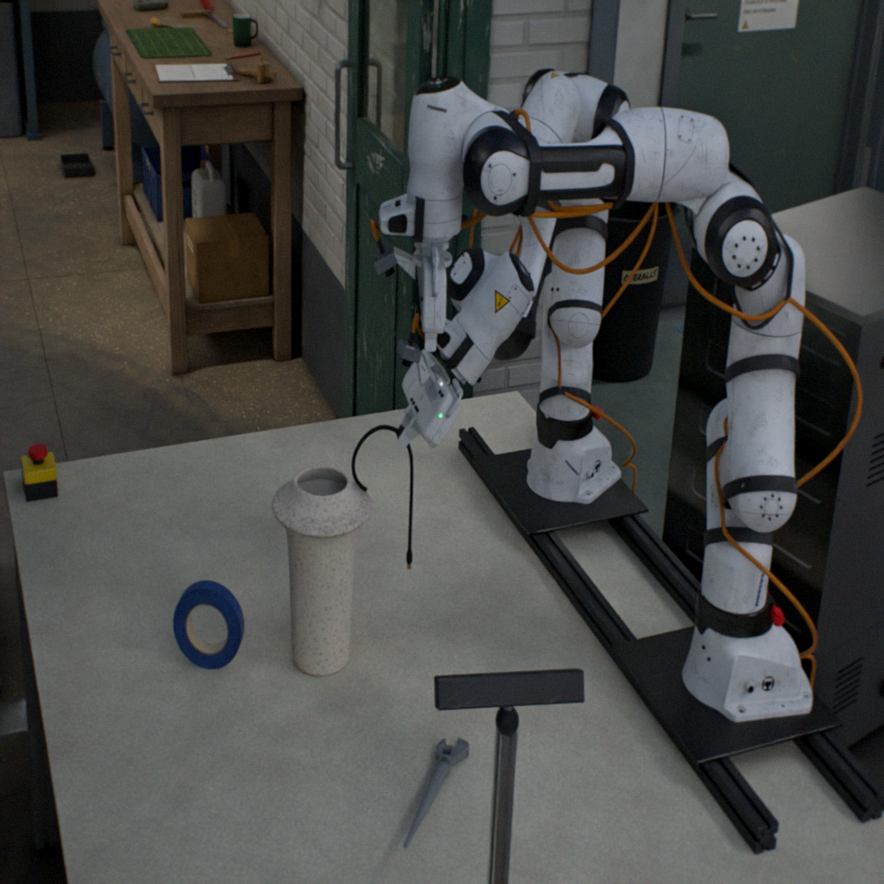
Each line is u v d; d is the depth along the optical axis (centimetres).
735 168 204.7
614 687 237.5
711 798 215.2
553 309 263.4
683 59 574.6
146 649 240.6
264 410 512.1
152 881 195.5
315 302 524.9
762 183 610.1
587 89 247.1
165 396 518.1
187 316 530.0
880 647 353.1
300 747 220.6
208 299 531.9
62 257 631.8
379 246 203.8
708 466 223.0
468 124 196.5
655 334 549.7
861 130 606.1
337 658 235.9
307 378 536.9
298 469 296.8
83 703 227.7
